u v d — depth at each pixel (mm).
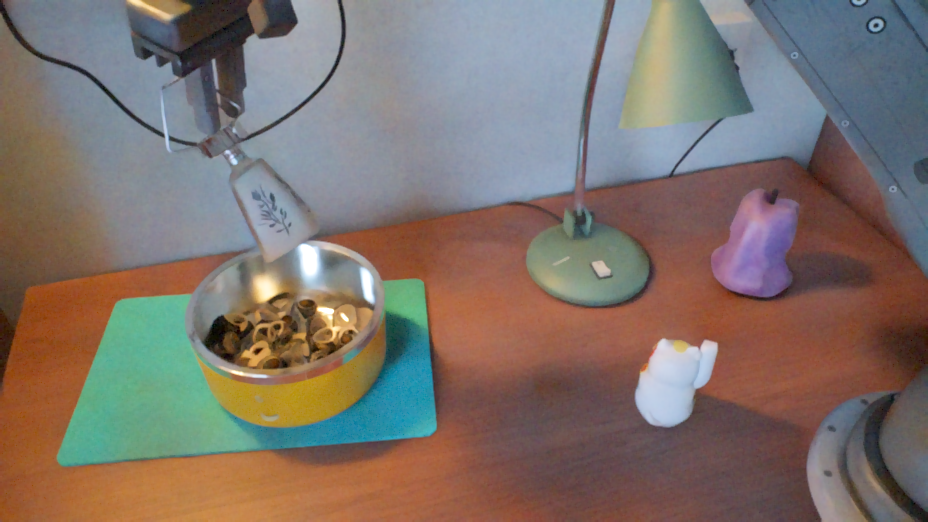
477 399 781
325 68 873
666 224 1013
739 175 1105
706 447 732
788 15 351
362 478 708
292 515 678
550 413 766
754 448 730
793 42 358
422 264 952
